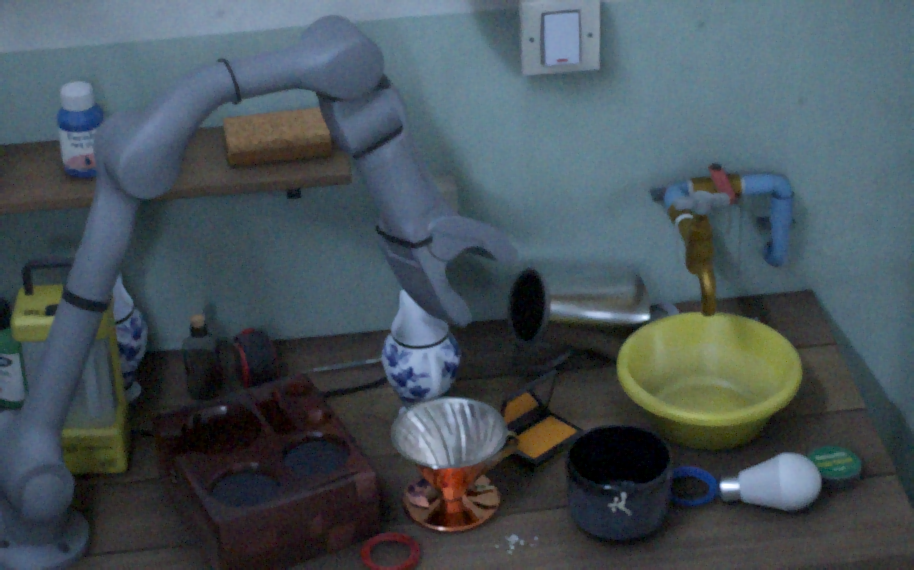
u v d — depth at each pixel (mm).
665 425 2334
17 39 2307
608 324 2423
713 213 2534
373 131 2163
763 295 2598
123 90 2355
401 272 2263
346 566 2208
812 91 2460
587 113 2441
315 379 2481
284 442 2246
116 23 2311
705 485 2300
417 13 2348
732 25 2402
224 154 2336
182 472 2216
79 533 2241
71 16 2301
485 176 2469
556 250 2536
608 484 2278
